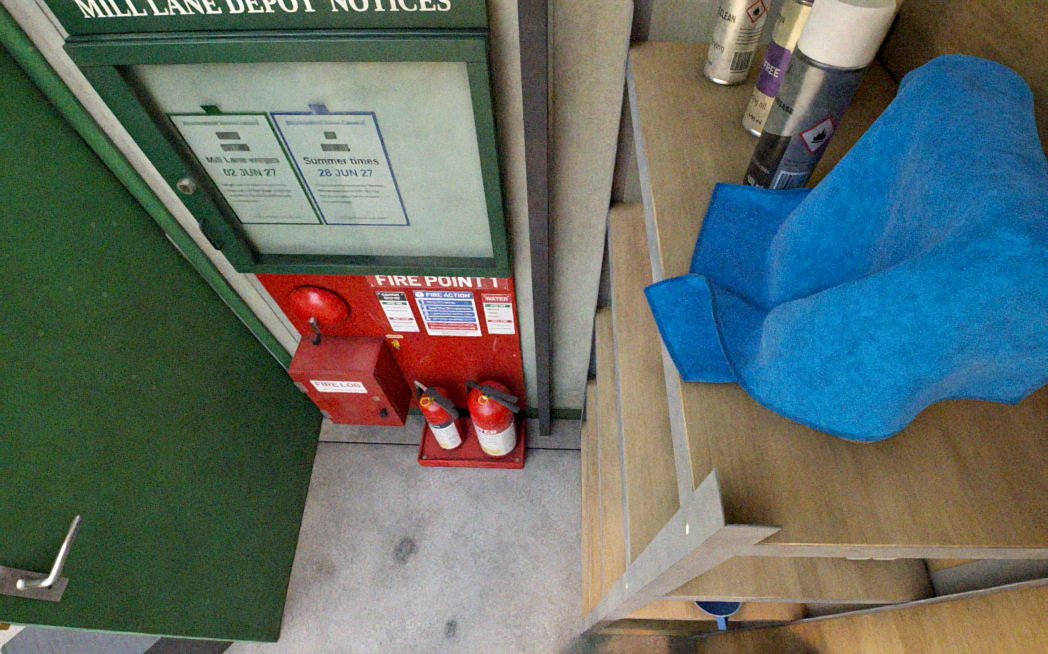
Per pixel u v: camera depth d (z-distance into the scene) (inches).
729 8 23.57
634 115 26.21
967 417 14.68
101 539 38.55
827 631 32.78
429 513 73.50
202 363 52.58
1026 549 12.57
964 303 9.04
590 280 52.57
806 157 18.10
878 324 10.36
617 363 31.45
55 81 34.24
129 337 42.84
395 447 79.68
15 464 32.21
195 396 51.12
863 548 12.68
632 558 24.23
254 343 63.00
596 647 63.37
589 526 53.80
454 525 72.48
